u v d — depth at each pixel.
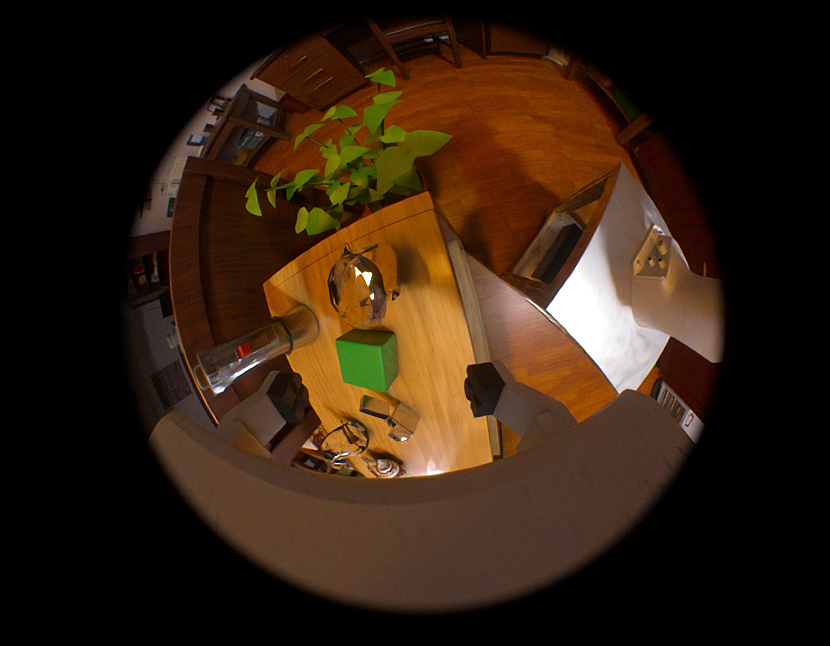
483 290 0.822
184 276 0.132
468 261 0.806
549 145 0.523
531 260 0.604
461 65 0.377
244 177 0.239
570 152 0.495
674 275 0.087
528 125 0.511
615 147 0.333
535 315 0.786
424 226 0.188
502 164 0.637
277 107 0.524
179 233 0.103
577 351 0.762
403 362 0.236
